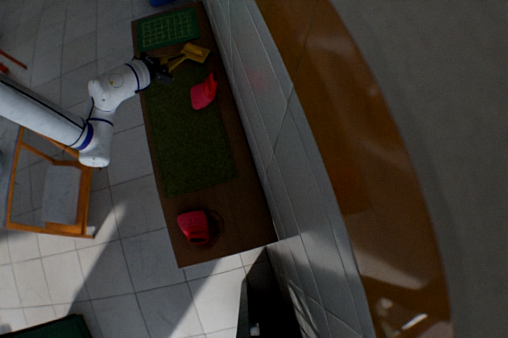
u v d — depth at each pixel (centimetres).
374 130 18.4
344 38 18.2
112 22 204.7
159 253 161.3
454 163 12.3
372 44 16.1
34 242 159.4
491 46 7.8
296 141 38.7
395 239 18.9
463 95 10.5
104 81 72.5
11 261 154.6
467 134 10.9
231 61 78.4
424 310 15.9
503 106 8.2
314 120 29.5
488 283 10.4
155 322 150.4
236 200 89.7
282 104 40.0
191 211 88.7
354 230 26.5
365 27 16.3
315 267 47.9
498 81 8.1
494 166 9.5
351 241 28.0
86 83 189.7
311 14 21.9
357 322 31.3
